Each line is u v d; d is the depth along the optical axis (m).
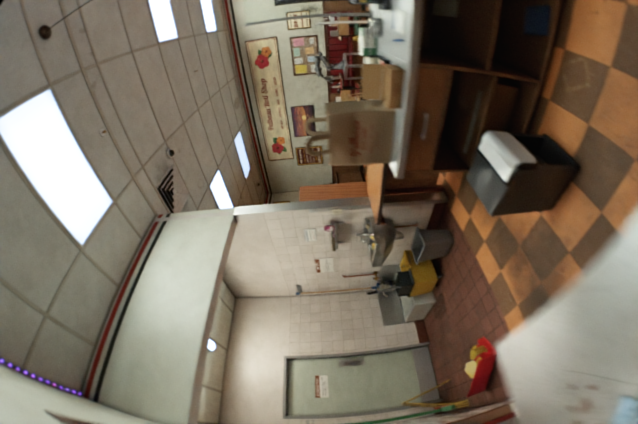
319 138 1.224
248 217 2.486
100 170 1.684
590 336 0.139
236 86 5.536
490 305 1.690
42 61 0.898
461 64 0.967
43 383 0.746
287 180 8.040
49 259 1.112
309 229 2.642
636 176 0.515
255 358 2.993
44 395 0.461
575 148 0.841
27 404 0.254
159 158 2.629
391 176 2.390
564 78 0.801
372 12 1.236
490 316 1.678
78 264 1.386
